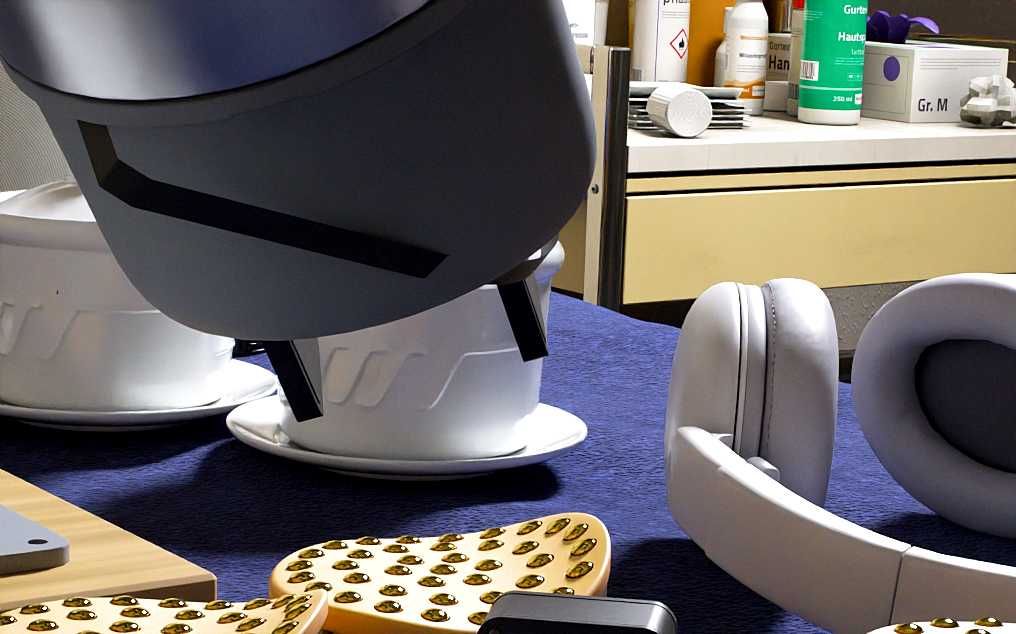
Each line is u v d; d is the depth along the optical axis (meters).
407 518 0.704
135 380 0.779
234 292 0.340
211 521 0.698
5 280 0.777
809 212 1.944
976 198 2.060
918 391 0.721
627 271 1.841
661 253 1.858
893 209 2.002
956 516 0.700
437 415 0.728
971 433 0.705
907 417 0.712
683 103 1.879
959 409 0.705
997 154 2.064
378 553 0.535
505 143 0.332
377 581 0.510
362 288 0.338
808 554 0.563
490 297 0.725
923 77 2.132
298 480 0.741
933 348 0.712
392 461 0.714
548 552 0.526
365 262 0.332
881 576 0.550
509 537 0.544
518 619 0.438
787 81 2.268
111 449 0.778
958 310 0.684
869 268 1.998
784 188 1.934
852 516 0.721
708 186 1.875
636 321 1.074
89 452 0.776
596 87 1.807
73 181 0.794
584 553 0.518
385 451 0.730
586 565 0.510
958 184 2.043
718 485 0.589
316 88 0.300
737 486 0.581
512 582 0.513
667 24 2.187
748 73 2.131
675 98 1.877
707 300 0.653
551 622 0.437
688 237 1.872
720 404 0.623
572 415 0.790
